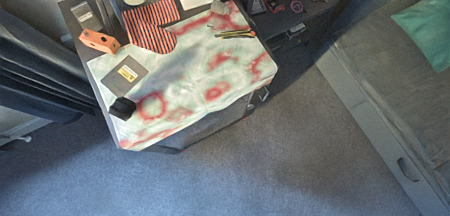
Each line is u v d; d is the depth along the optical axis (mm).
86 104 1324
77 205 1351
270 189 1424
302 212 1395
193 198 1390
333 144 1522
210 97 675
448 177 1079
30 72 902
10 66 819
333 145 1520
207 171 1438
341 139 1534
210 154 1468
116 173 1411
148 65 697
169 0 750
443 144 1120
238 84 691
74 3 749
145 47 711
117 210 1353
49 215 1330
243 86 701
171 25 742
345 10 1298
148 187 1396
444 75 1218
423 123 1130
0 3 728
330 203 1417
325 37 1566
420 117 1138
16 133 1395
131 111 617
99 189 1381
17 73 848
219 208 1381
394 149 1284
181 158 1453
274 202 1404
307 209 1401
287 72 1657
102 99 662
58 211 1338
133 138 632
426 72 1222
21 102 1025
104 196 1371
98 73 683
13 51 783
